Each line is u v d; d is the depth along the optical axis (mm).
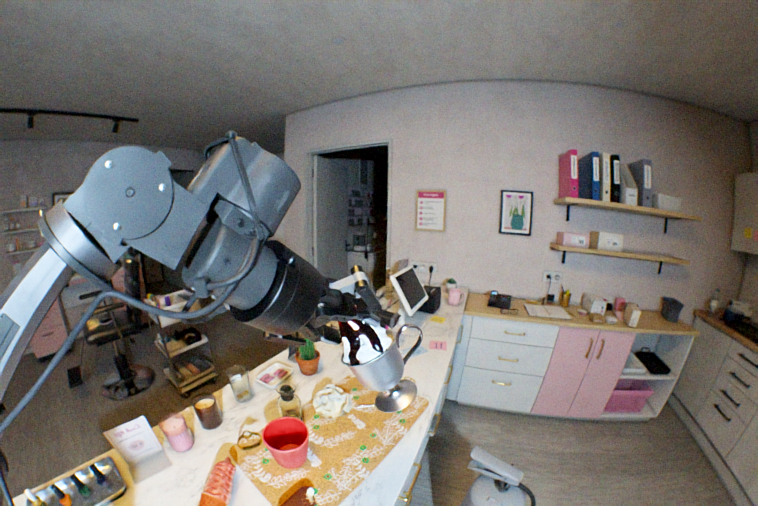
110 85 1053
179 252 122
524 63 1184
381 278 3809
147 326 2580
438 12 890
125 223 94
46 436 614
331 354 967
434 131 1799
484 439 1306
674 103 795
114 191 86
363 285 221
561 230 1485
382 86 1834
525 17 770
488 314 1446
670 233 1025
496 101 1531
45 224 61
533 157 1495
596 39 708
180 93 1537
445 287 1894
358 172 3844
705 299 861
